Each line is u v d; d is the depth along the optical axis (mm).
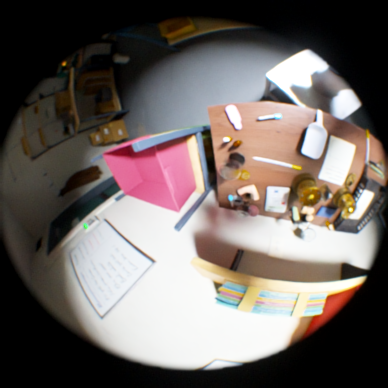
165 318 200
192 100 892
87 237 577
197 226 583
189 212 606
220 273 183
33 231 535
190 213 599
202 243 490
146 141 287
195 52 412
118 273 367
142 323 166
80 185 1330
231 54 340
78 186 1300
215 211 653
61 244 490
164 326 166
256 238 448
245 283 151
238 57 348
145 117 1290
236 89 637
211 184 808
